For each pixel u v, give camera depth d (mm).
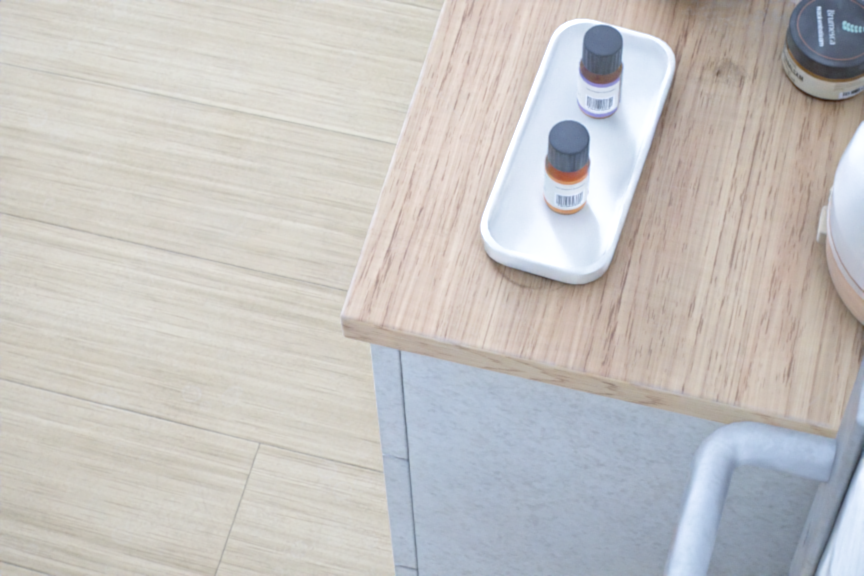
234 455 1978
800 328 1052
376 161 2154
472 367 1085
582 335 1054
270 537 1931
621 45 1072
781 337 1050
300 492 1955
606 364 1045
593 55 1071
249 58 2232
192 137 2179
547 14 1166
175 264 2095
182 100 2205
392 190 1105
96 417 2004
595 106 1107
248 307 2065
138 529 1939
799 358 1043
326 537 1929
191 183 2147
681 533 781
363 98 2198
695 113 1126
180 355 2038
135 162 2164
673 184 1102
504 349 1051
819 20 1113
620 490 1168
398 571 1384
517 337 1055
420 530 1304
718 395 1033
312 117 2187
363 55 2229
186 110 2198
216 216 2124
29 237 2118
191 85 2215
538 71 1126
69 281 2088
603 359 1046
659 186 1101
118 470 1973
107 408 2009
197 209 2130
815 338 1049
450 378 1104
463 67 1148
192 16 2266
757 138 1116
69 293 2081
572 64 1141
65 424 2001
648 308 1062
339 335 2045
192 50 2241
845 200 1003
